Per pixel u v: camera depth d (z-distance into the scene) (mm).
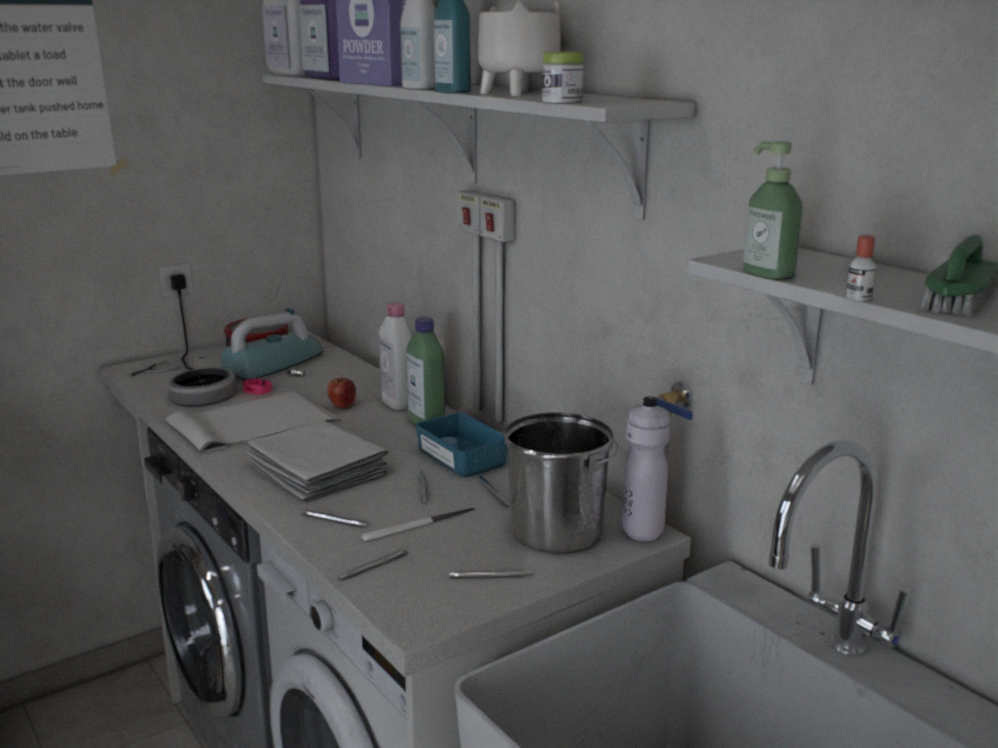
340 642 1700
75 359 2554
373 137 2512
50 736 2583
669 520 1878
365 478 1929
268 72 2647
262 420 2217
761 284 1331
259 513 1808
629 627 1616
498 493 1864
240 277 2756
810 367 1531
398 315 2243
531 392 2164
